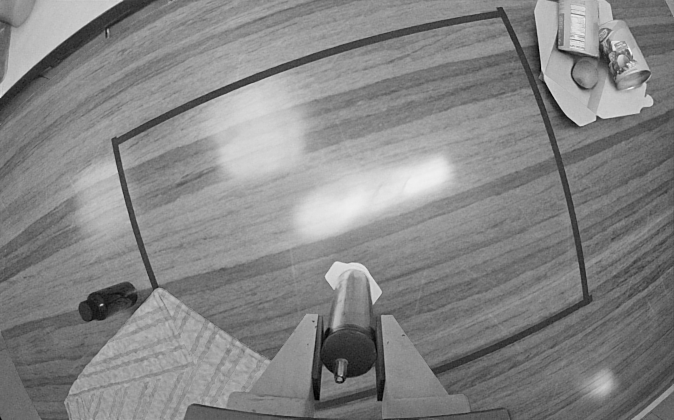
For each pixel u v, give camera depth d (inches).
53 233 20.08
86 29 19.71
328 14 20.10
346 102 20.20
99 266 20.17
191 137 20.13
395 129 20.25
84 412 20.14
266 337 20.35
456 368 20.51
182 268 20.24
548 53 18.91
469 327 20.47
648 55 20.36
